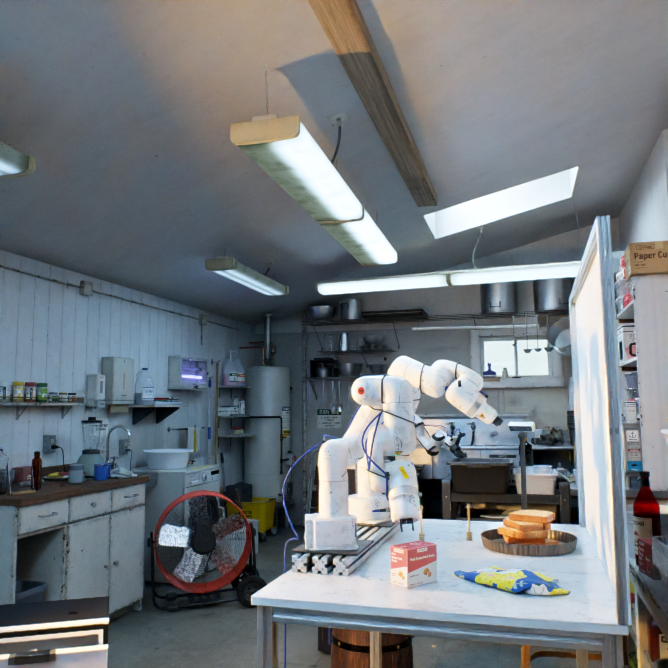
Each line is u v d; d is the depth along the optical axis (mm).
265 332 7427
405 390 1701
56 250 4229
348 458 1797
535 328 6944
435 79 3259
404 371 2092
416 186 4485
